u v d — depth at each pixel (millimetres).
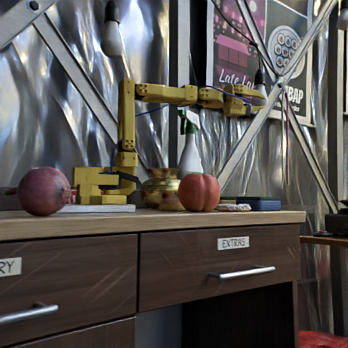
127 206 739
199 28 1871
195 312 1142
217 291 732
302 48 1731
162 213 699
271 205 898
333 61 1960
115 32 1057
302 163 4337
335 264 1904
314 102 4527
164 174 972
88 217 567
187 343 1162
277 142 4071
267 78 1695
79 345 559
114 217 593
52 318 536
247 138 1483
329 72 1971
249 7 1628
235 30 1572
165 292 656
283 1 1775
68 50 1056
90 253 573
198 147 1836
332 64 1963
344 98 4941
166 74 1732
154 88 816
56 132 1405
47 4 1017
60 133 1414
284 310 922
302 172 4330
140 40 1653
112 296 593
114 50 1053
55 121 1405
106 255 589
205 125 1871
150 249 640
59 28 1434
